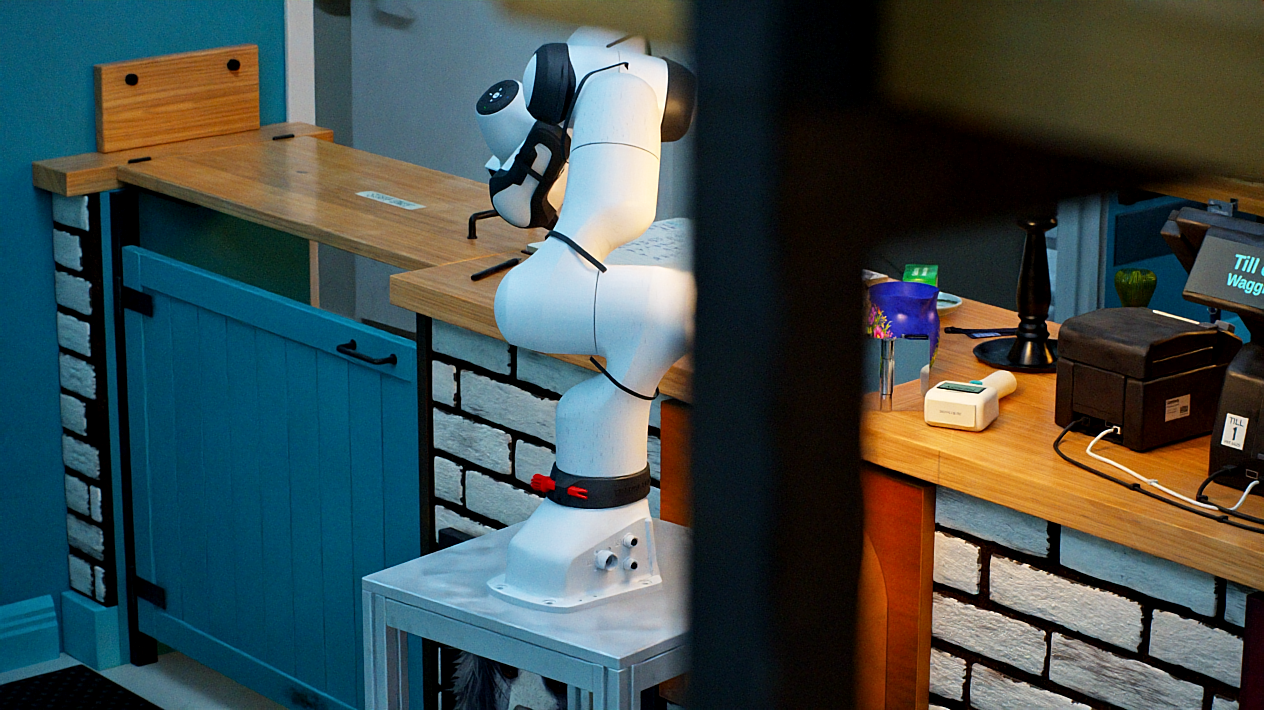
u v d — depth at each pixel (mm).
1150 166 575
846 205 526
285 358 5246
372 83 7282
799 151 516
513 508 4725
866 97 523
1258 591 3621
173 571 5659
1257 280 3677
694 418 541
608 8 580
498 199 4317
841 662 548
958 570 4010
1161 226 7674
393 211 5227
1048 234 8010
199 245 5743
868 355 537
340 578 5232
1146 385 3905
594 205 3798
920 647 4061
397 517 5069
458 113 7081
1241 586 3644
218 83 5810
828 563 541
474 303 4651
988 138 545
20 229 5638
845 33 517
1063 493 3793
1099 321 3987
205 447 5495
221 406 5429
